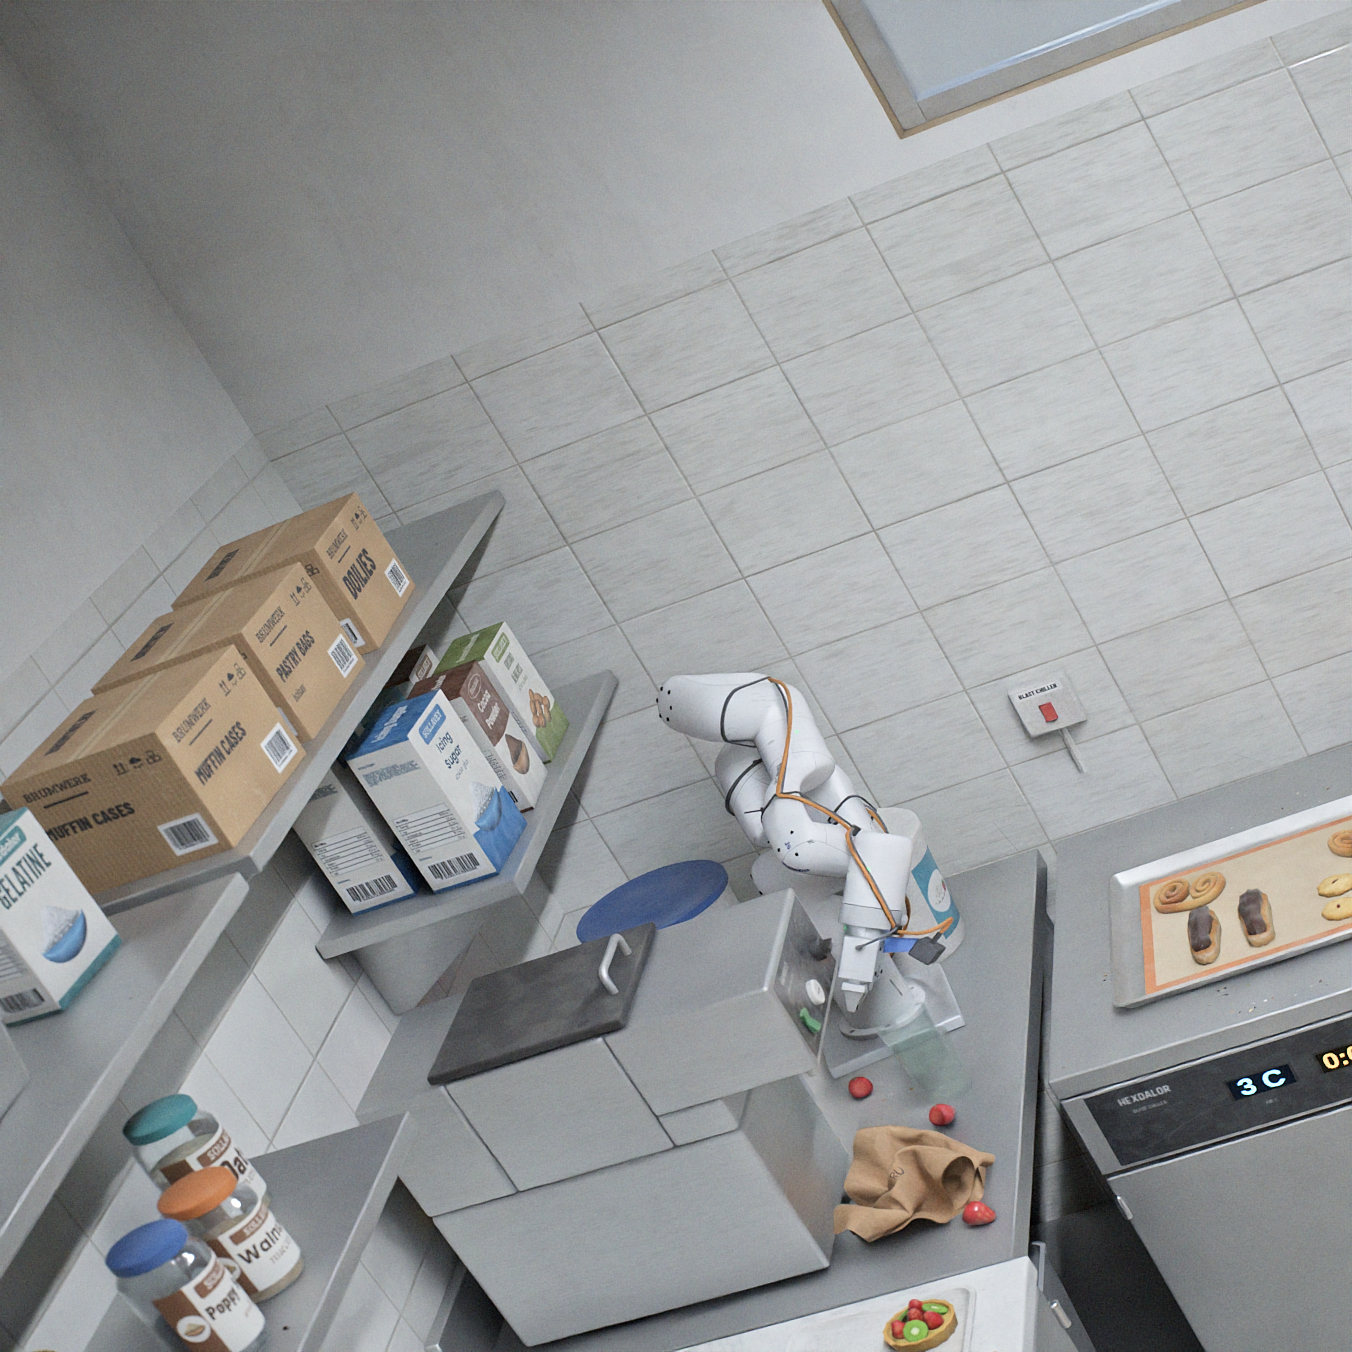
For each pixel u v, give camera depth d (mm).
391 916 3312
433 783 3241
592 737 3710
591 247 3639
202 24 3563
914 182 3540
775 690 3538
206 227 3695
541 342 3710
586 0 3484
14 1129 2225
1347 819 3589
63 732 2836
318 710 3013
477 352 3729
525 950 3925
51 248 3486
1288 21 3373
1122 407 3643
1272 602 3742
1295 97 3417
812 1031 2970
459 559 3540
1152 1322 3848
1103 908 3676
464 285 3687
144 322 3653
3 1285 2462
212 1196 2433
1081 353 3616
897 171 3536
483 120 3577
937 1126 3308
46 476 3221
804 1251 3067
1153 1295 3913
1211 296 3555
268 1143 3026
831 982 3121
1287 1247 3361
